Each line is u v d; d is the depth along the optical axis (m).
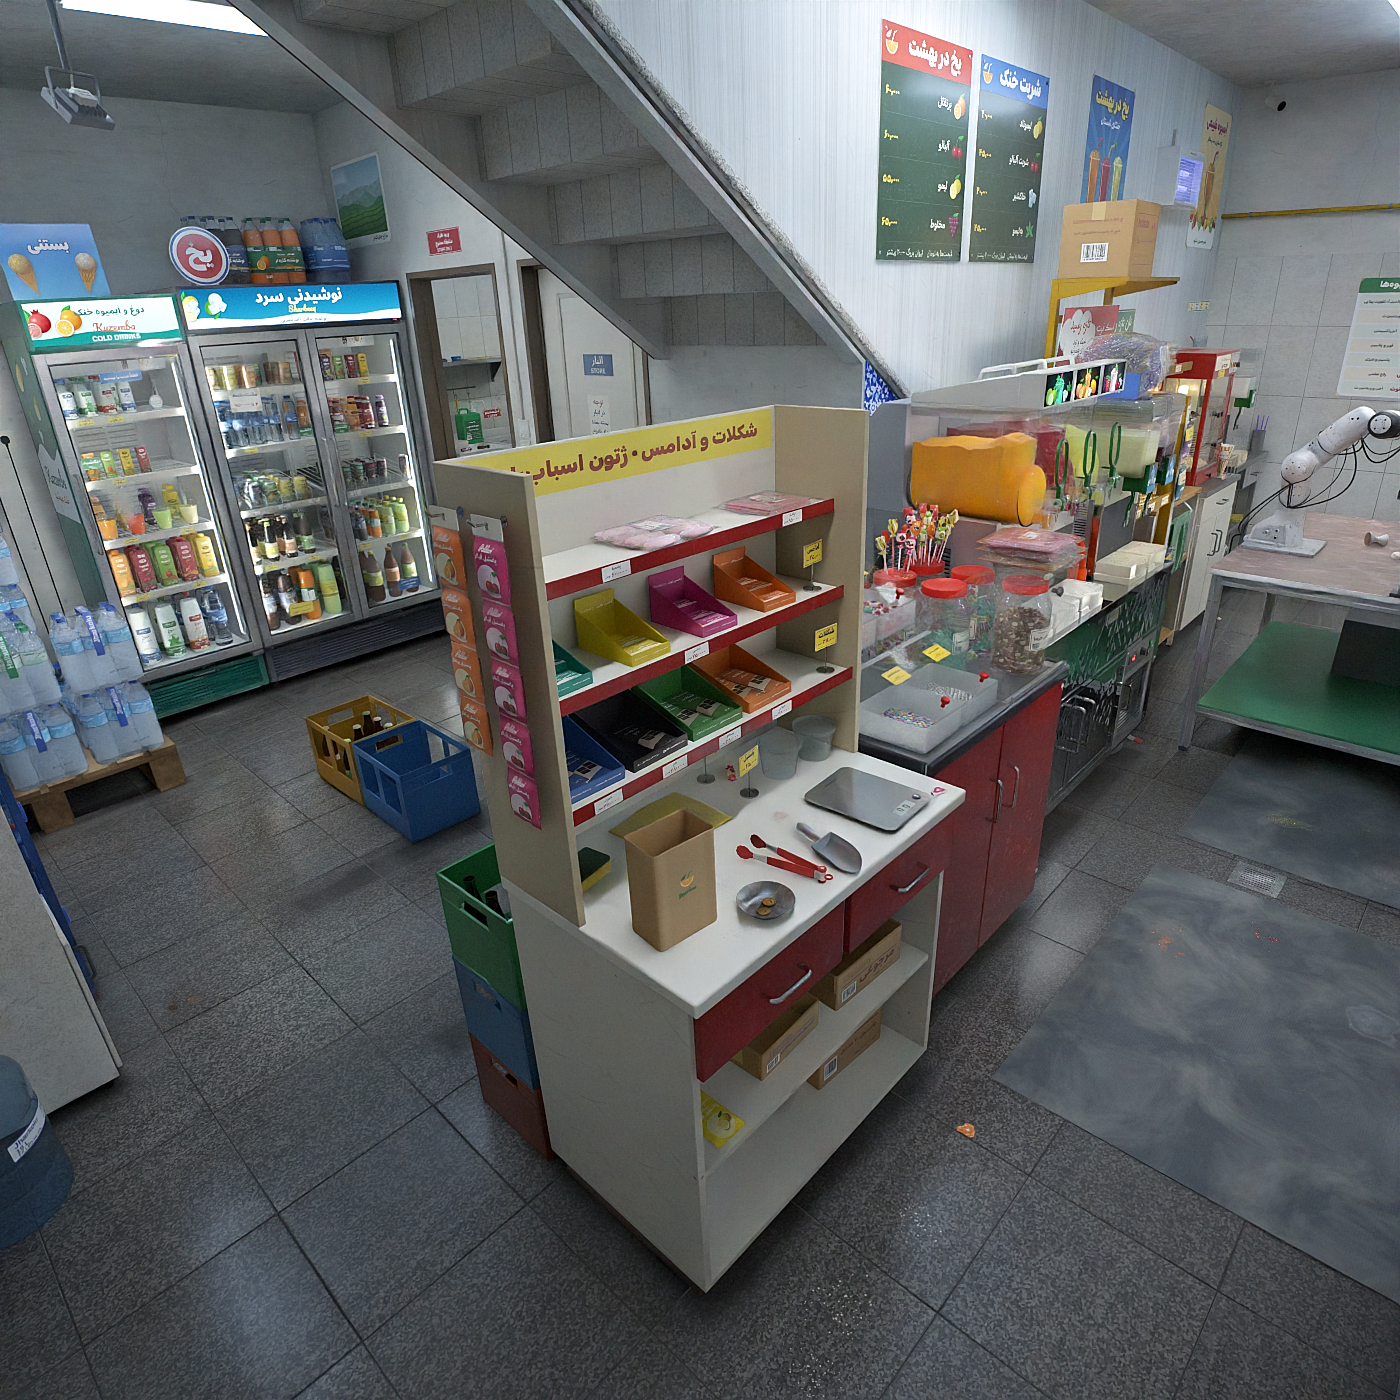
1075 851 3.092
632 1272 1.792
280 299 4.197
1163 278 3.459
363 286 4.468
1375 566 3.361
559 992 1.670
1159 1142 2.010
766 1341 1.659
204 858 3.260
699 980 1.378
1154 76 3.984
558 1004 1.691
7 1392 1.596
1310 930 2.649
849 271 2.729
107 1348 1.671
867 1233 1.850
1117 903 2.820
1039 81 3.250
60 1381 1.615
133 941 2.826
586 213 2.808
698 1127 1.485
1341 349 4.980
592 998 1.581
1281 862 2.970
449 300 6.586
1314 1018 2.327
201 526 4.284
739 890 1.550
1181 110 4.309
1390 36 3.836
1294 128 4.790
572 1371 1.621
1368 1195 1.857
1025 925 2.742
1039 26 3.164
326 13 2.185
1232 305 5.282
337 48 2.325
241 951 2.766
